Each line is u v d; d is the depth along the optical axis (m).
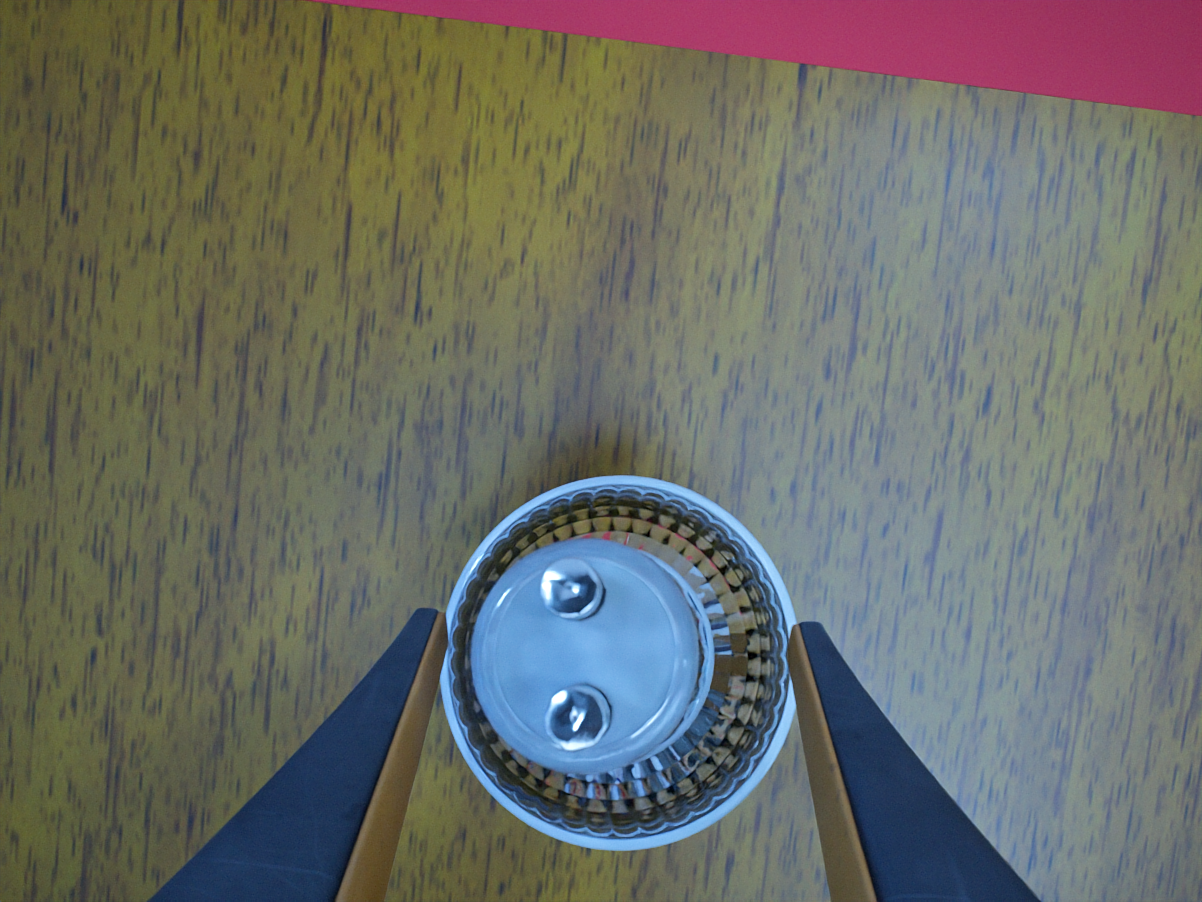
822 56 0.200
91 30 0.194
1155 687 0.213
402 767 0.106
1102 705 0.213
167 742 0.206
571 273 0.202
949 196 0.203
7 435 0.200
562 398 0.204
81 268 0.198
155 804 0.207
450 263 0.201
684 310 0.203
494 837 0.210
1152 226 0.205
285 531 0.204
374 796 0.097
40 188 0.196
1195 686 0.214
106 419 0.200
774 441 0.206
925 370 0.206
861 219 0.203
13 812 0.206
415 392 0.202
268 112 0.197
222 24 0.195
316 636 0.206
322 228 0.199
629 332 0.203
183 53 0.195
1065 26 0.201
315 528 0.204
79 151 0.196
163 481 0.202
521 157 0.199
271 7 0.195
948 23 0.200
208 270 0.199
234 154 0.197
